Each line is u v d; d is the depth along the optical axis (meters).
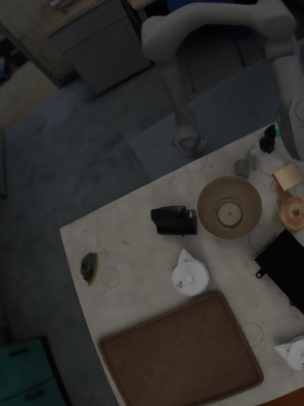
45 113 2.111
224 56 1.683
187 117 0.644
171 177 0.738
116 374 0.609
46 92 2.208
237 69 1.616
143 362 0.605
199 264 0.589
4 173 2.054
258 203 0.564
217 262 0.631
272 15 0.314
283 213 0.581
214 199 0.653
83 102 1.982
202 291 0.568
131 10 1.681
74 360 1.390
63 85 2.130
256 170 0.660
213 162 0.711
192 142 0.704
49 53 1.764
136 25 1.762
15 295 1.673
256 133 0.693
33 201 1.852
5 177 2.055
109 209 0.773
